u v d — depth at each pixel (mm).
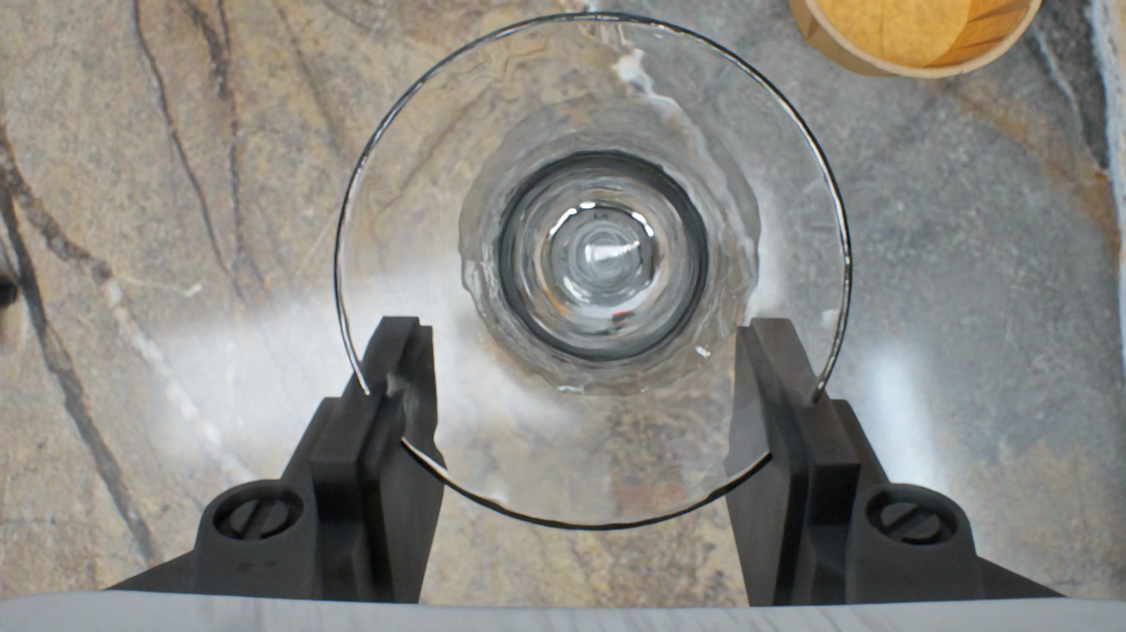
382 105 269
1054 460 265
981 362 263
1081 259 258
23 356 286
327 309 276
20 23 275
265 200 274
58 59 275
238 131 273
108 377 284
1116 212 256
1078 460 264
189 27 271
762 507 105
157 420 284
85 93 275
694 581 277
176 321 281
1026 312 261
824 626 51
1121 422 262
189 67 272
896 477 269
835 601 86
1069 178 256
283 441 282
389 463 97
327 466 90
